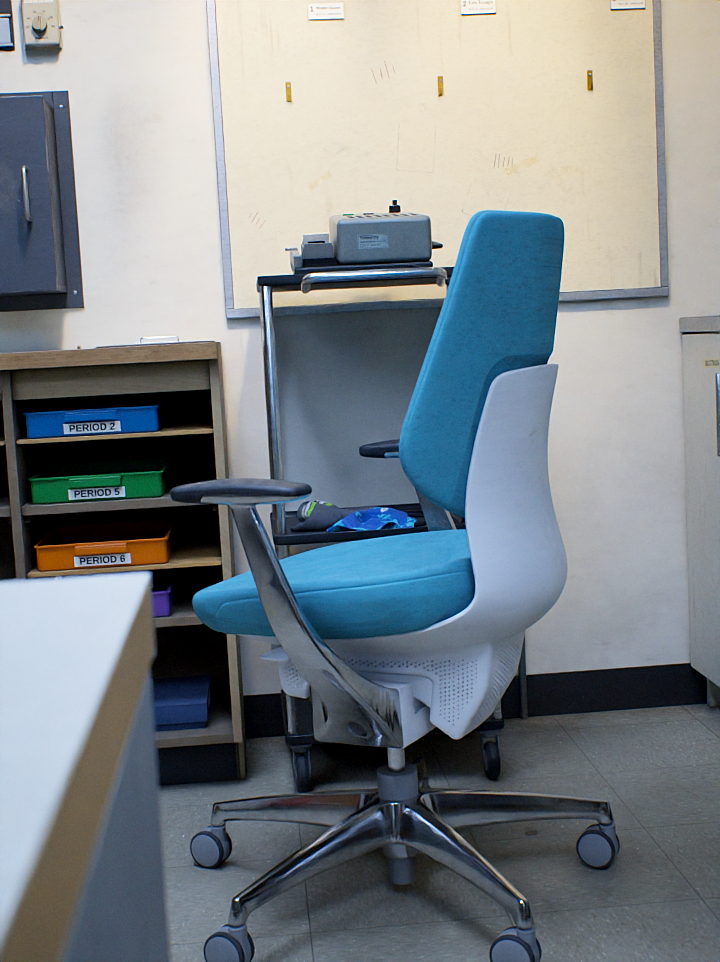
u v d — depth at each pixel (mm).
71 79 2875
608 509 3072
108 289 2927
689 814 2443
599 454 3057
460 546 2177
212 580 3000
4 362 2552
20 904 252
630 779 2646
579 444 3051
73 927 314
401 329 2990
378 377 2996
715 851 2268
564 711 3108
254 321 2960
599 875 2195
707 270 3034
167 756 2750
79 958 320
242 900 1908
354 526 2675
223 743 2757
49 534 2817
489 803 2163
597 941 1961
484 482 1882
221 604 1973
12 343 2921
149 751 535
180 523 2980
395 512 2730
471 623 1894
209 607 1992
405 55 2915
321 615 1899
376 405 3002
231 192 2914
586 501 3066
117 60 2879
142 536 2959
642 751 2814
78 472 2936
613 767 2722
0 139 2729
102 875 370
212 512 2984
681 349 3048
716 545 2886
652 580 3098
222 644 3016
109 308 2931
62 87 2875
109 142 2895
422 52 2917
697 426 2962
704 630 2999
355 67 2909
